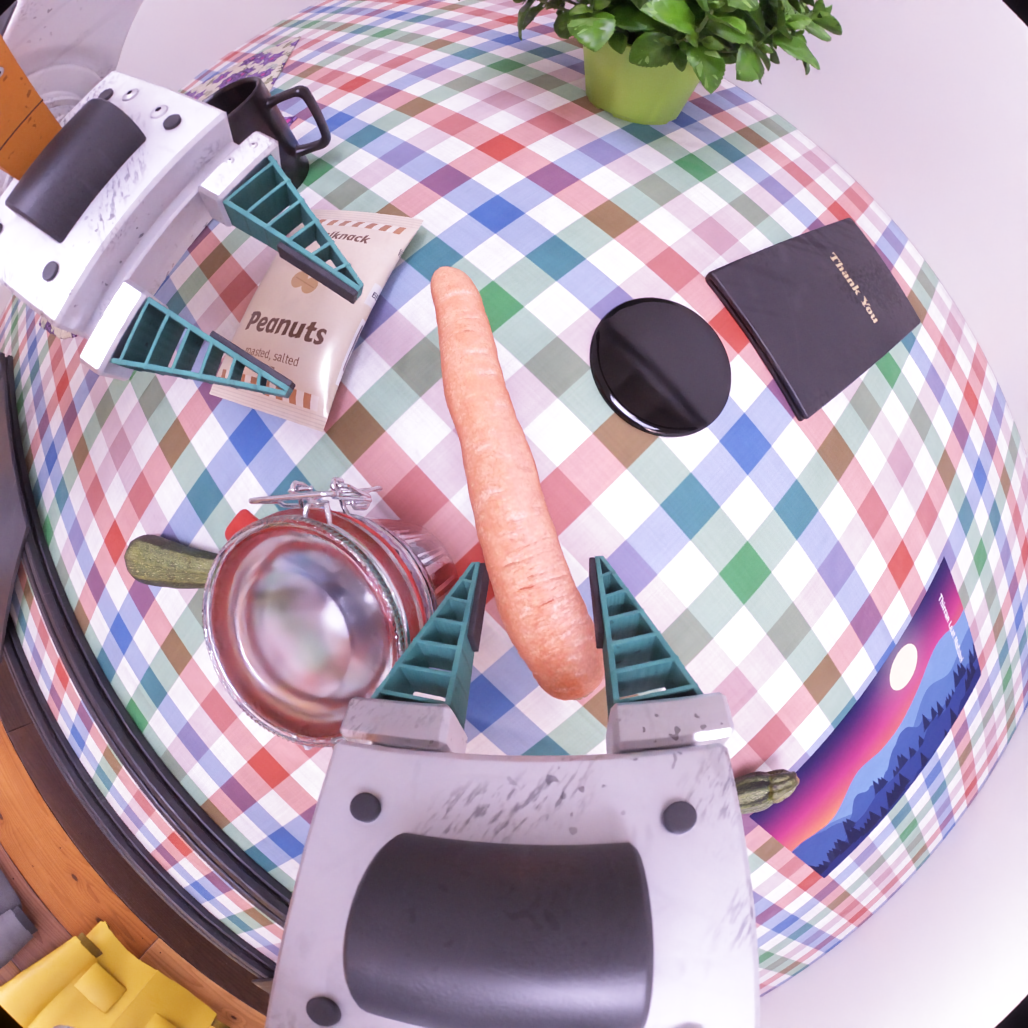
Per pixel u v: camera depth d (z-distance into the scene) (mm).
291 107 256
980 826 158
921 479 225
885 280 219
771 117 239
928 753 214
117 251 61
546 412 236
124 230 58
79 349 255
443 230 242
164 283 251
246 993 360
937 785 210
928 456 225
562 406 236
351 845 52
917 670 219
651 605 231
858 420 229
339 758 67
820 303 221
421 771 64
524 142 243
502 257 240
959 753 210
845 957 171
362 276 216
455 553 235
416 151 246
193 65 249
